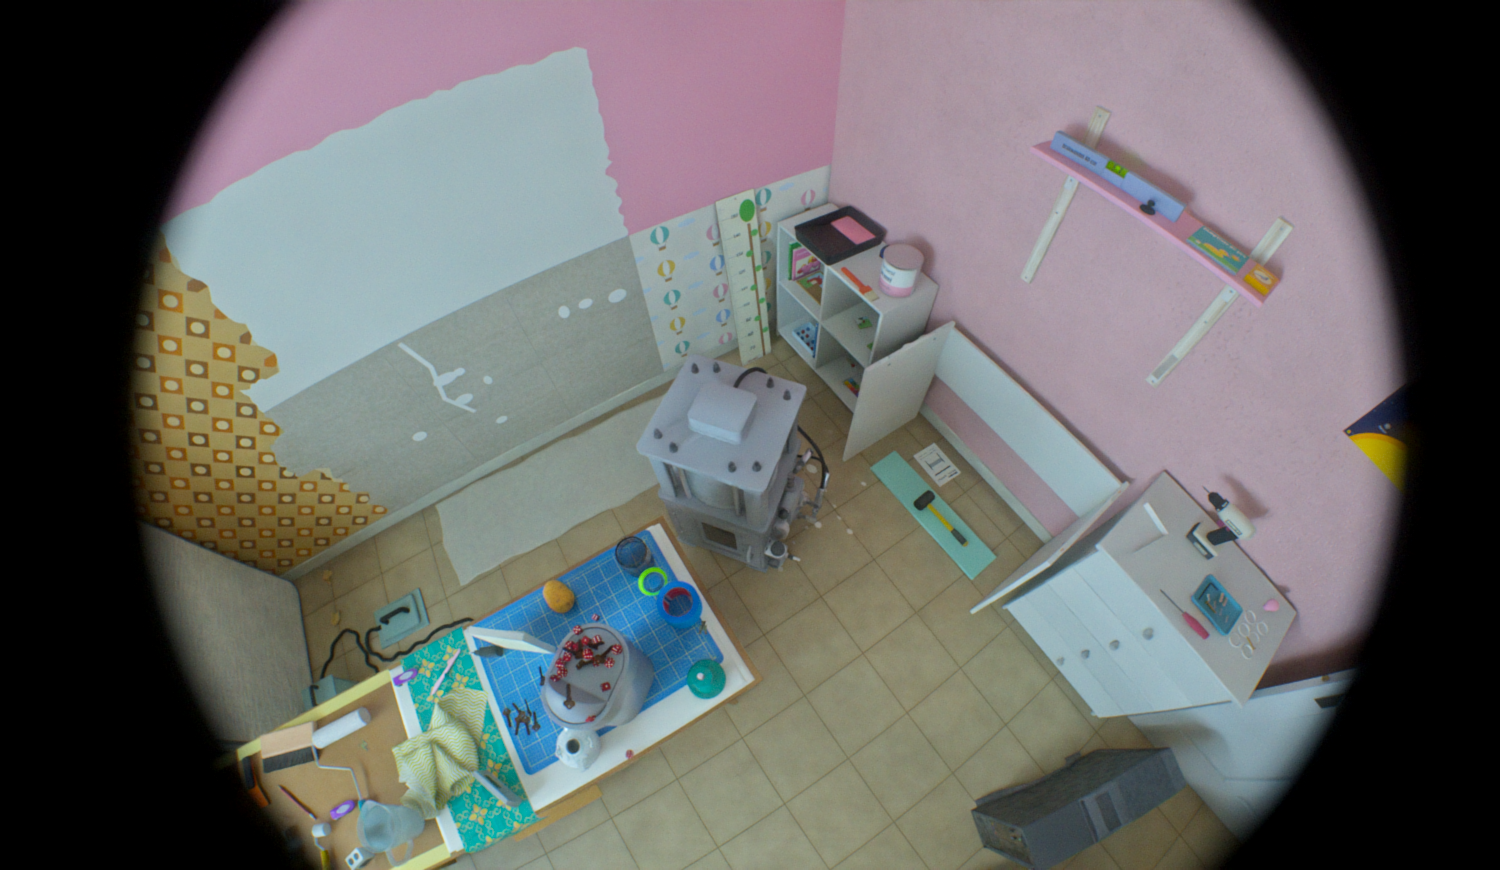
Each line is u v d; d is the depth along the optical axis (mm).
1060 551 1478
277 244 1176
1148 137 1079
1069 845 1180
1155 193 1038
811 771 1723
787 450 1959
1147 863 1426
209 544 1621
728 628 1293
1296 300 936
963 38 1374
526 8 1161
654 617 1305
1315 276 873
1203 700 1200
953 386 2219
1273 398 1083
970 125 1542
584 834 1573
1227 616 1195
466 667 1209
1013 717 1806
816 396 2714
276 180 1065
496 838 979
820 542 2253
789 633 2027
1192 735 1476
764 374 1717
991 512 2324
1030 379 1884
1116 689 1558
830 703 1867
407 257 1479
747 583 2148
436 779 1026
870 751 1760
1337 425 945
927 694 1876
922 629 2026
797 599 2108
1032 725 1782
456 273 1632
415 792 1010
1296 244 883
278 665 1652
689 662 1240
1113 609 1427
